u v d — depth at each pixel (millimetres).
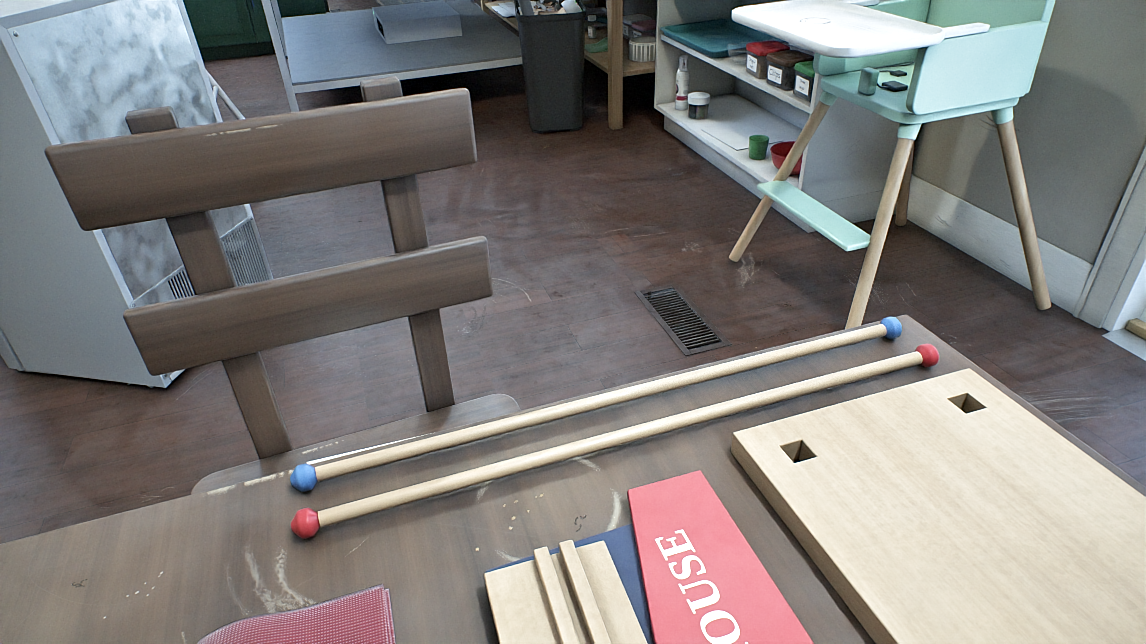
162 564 436
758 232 2381
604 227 2458
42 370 1865
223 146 726
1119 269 1788
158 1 1674
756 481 464
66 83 1473
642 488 452
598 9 4196
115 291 1646
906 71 1855
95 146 687
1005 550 399
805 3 1793
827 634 381
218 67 4398
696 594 389
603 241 2375
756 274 2161
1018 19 1629
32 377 1882
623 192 2688
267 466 932
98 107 1547
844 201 2345
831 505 428
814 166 2233
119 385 1838
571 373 1802
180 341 811
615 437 490
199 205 746
